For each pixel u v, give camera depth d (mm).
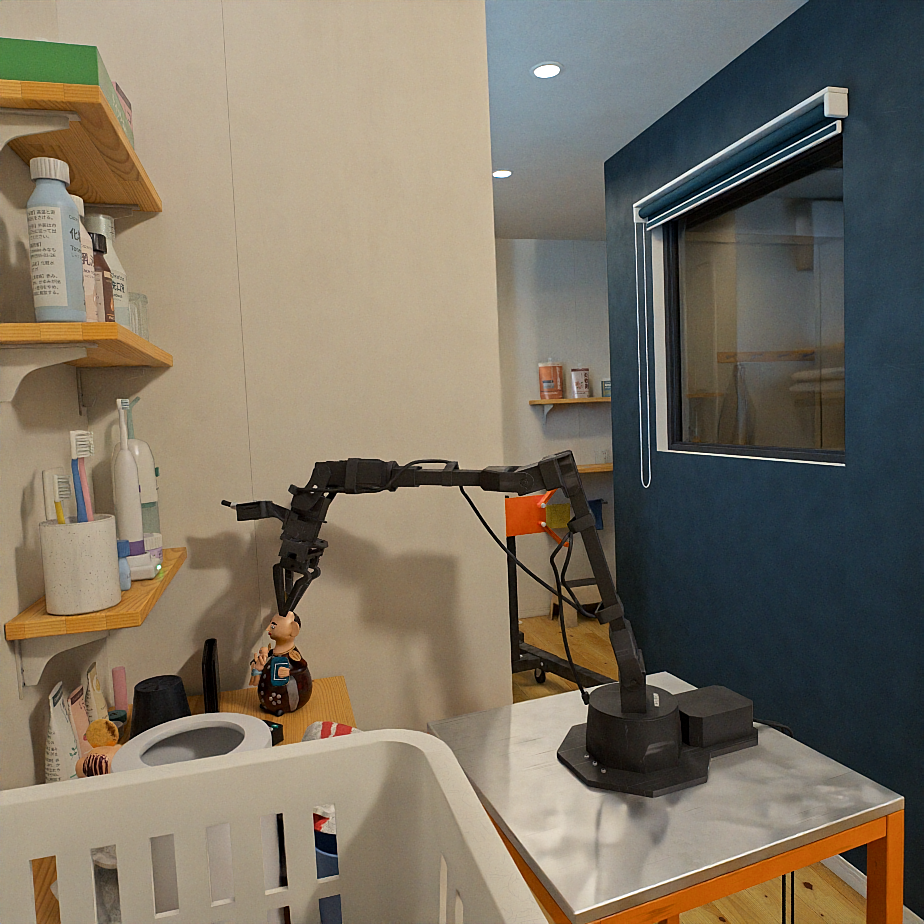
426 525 1184
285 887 403
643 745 908
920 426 1510
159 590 835
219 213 1069
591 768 928
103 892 592
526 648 3249
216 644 1053
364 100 1116
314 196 1104
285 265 1099
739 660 2180
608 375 4276
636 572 2798
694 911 1714
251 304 1089
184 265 1060
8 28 798
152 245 1047
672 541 2521
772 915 1687
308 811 405
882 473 1614
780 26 1838
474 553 1209
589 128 2495
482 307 1187
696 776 896
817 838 790
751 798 856
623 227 2729
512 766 960
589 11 1751
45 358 707
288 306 1104
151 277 1049
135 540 863
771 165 1882
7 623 689
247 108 1070
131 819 379
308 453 1126
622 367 2808
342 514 1146
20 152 792
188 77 1046
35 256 681
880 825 830
